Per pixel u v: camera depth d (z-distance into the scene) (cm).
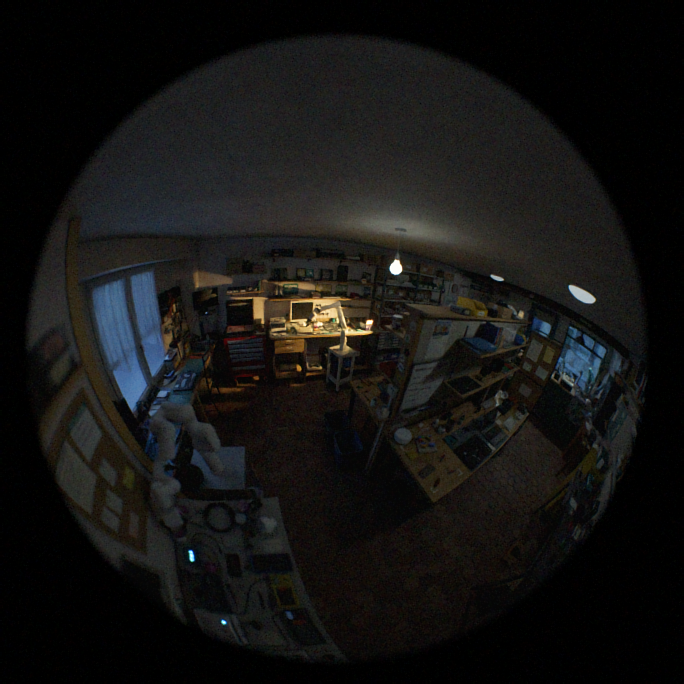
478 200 41.8
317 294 307.0
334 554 104.0
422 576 73.9
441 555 90.4
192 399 159.4
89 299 51.4
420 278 377.9
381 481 164.4
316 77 7.2
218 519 63.9
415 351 118.5
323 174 50.0
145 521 28.5
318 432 239.9
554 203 15.8
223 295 276.2
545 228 30.9
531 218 31.9
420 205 67.9
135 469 40.8
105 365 74.4
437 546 101.0
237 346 276.6
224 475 93.2
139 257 89.5
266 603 26.2
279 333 289.8
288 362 347.4
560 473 113.2
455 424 157.5
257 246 262.6
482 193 35.8
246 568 42.5
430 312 105.0
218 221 113.0
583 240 16.3
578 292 53.9
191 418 73.1
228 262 237.5
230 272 245.1
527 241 52.8
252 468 126.2
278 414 260.3
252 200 76.3
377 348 383.3
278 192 68.3
